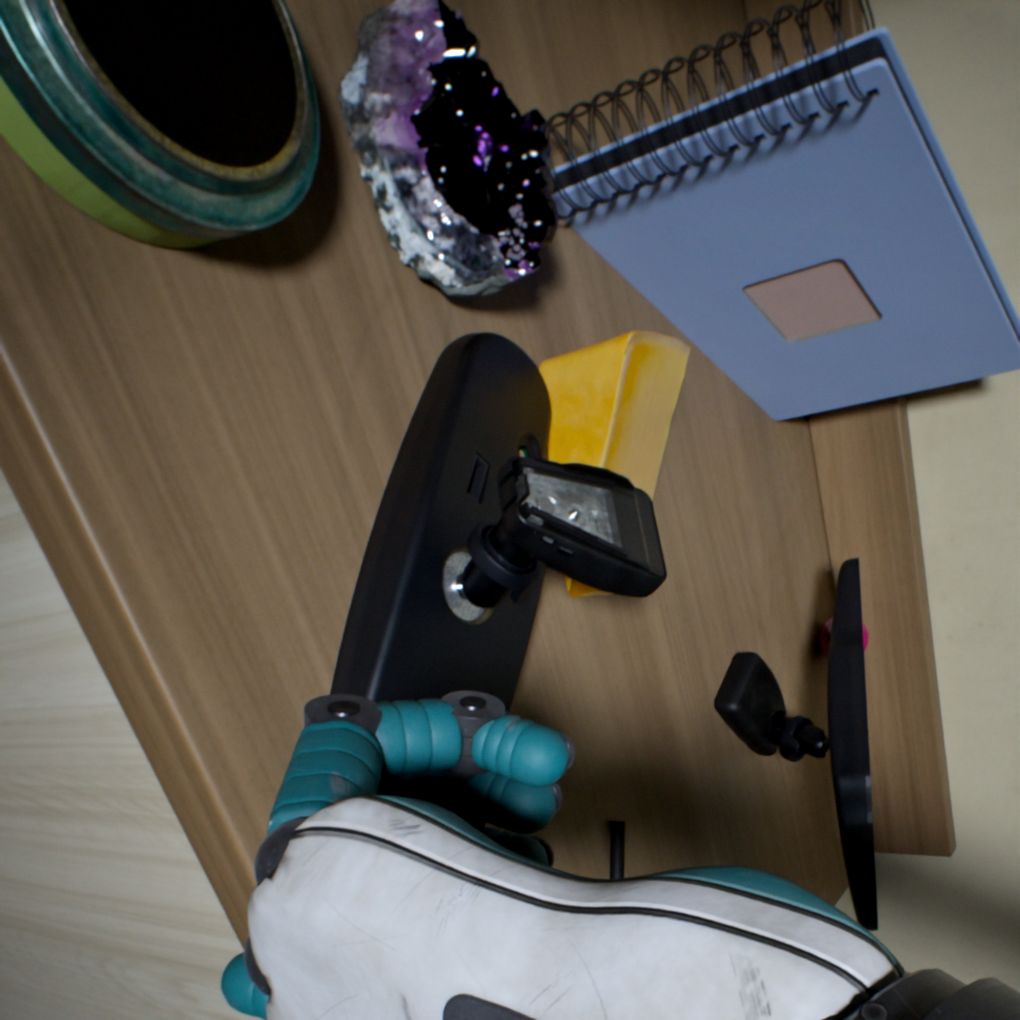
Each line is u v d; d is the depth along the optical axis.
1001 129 0.572
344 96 0.353
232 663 0.330
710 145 0.407
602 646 0.504
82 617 0.314
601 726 0.507
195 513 0.317
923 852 0.822
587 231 0.469
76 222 0.282
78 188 0.273
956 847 0.826
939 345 0.545
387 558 0.368
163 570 0.309
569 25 0.459
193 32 0.269
